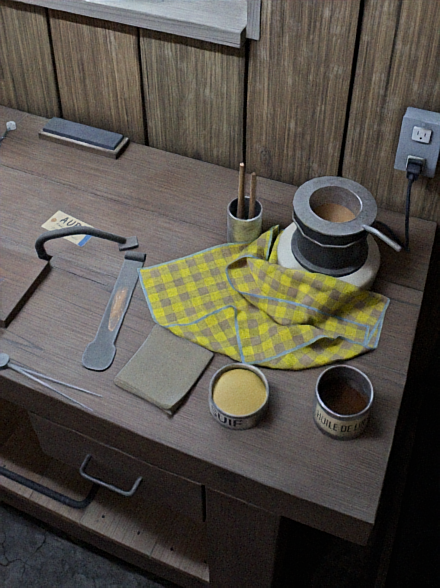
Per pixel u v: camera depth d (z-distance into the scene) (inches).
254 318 46.91
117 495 58.53
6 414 64.97
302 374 43.30
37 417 43.90
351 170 56.36
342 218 48.12
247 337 45.58
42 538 62.31
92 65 61.56
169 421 40.28
